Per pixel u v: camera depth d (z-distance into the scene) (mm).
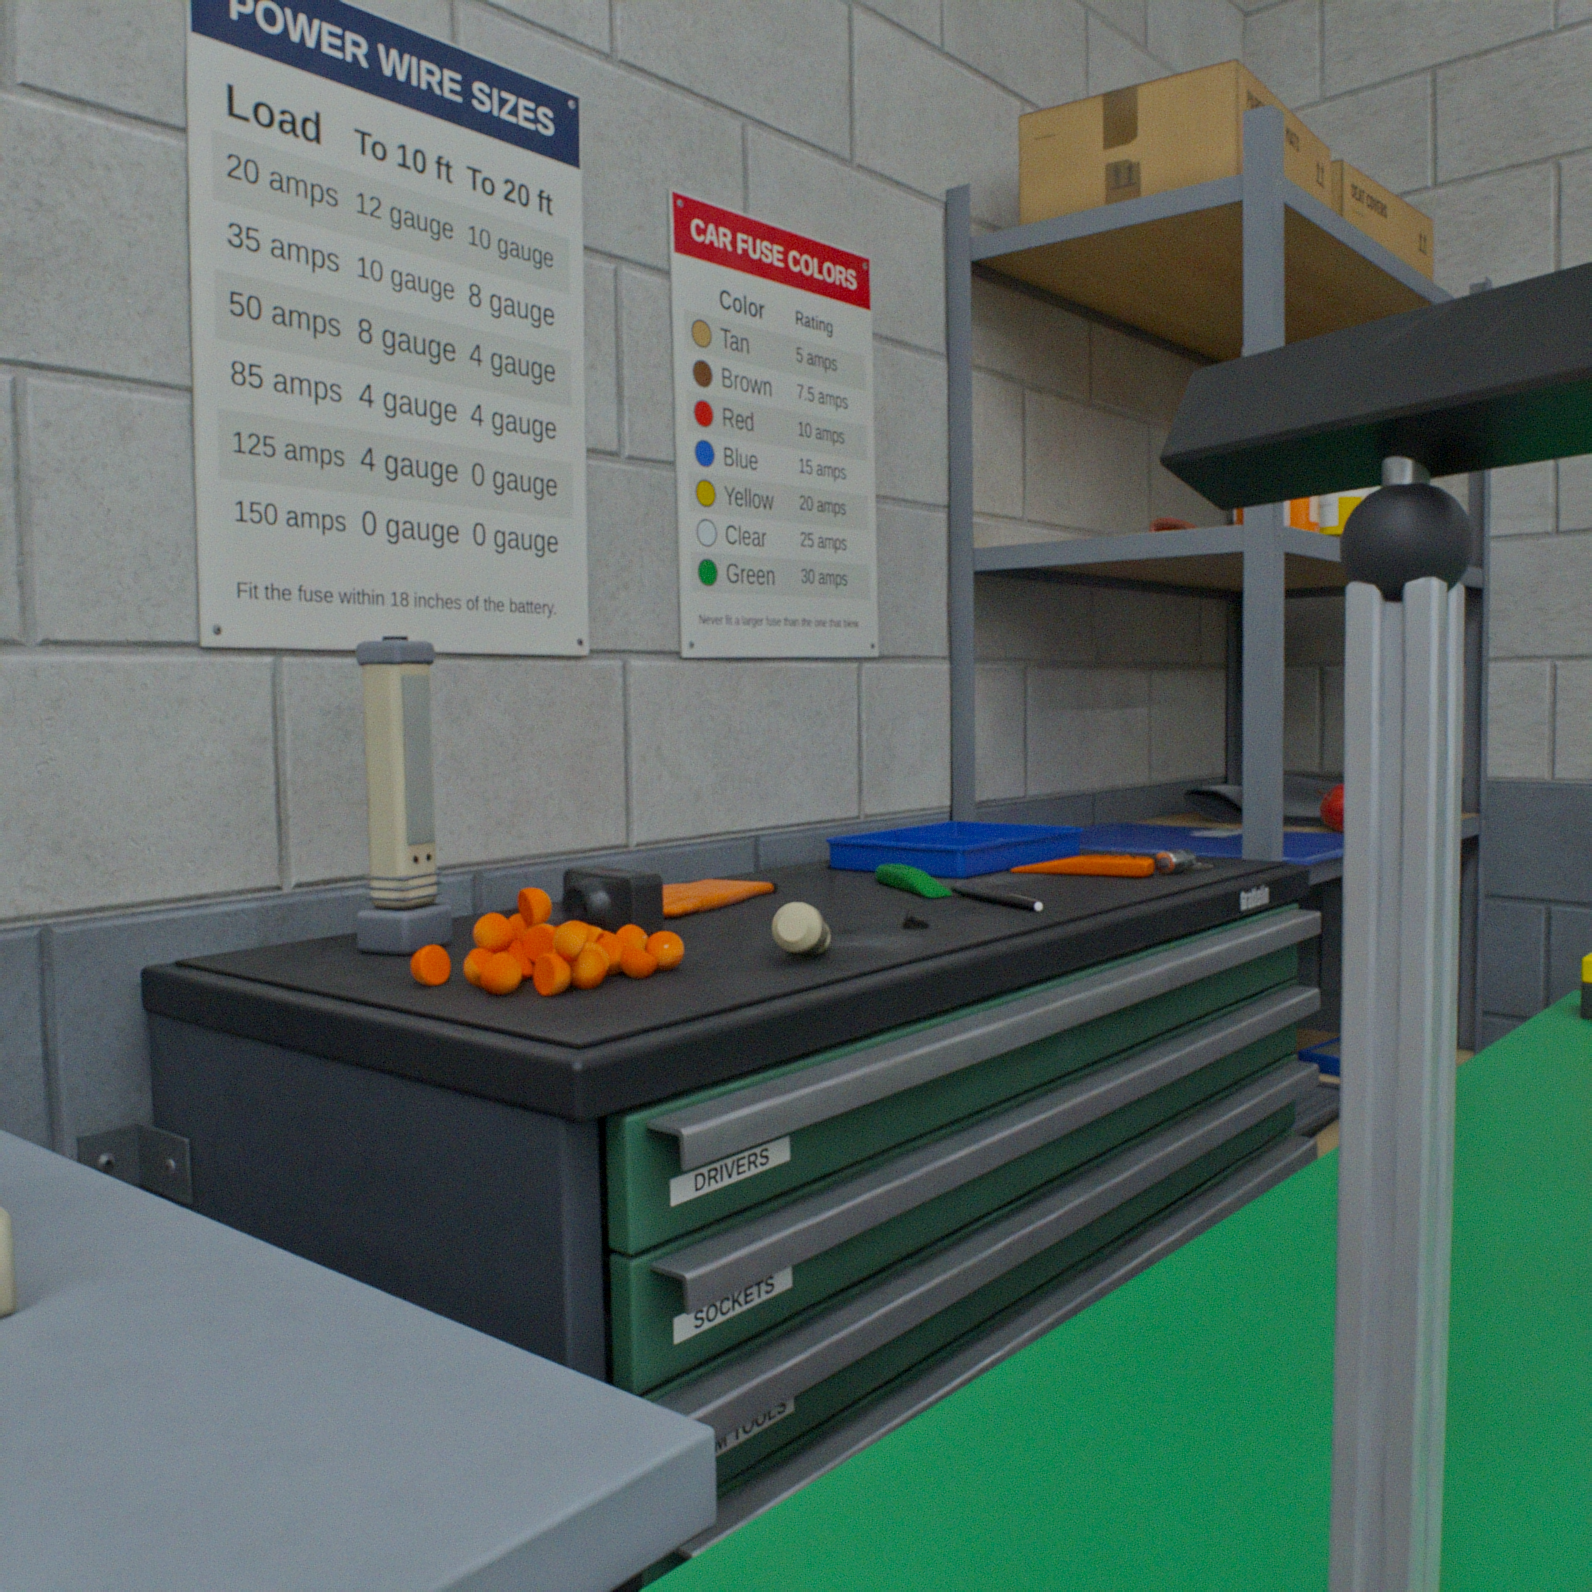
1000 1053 1097
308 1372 603
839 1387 1007
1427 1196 320
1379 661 320
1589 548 2357
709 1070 894
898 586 1917
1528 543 2425
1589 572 2359
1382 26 2541
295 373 1228
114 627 1123
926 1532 507
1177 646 2568
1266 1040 1581
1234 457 348
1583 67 2312
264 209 1200
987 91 2044
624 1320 855
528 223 1415
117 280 1113
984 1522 513
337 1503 502
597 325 1497
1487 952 2515
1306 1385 610
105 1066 1128
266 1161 1033
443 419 1347
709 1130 851
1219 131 1780
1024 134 1933
